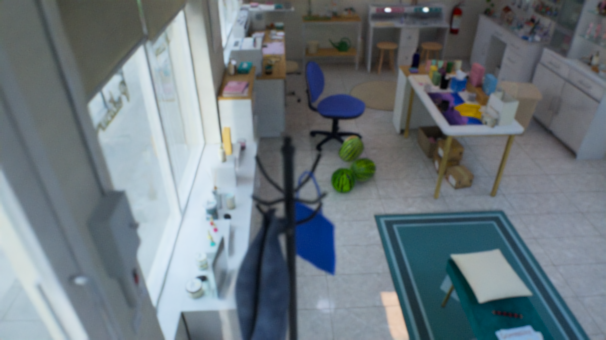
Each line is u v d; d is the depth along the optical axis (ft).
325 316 9.276
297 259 10.723
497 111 11.488
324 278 10.192
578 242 11.162
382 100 18.785
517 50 17.363
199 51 10.847
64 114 3.756
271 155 14.945
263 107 15.317
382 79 20.920
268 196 12.942
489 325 7.394
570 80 14.793
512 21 19.357
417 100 15.464
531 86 15.755
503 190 13.139
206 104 11.711
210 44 11.237
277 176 13.845
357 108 14.313
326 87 20.088
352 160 14.246
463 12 21.754
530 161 14.544
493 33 19.344
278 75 14.713
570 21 15.516
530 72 17.267
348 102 14.813
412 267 10.450
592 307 9.396
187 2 10.143
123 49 6.154
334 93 19.489
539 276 10.164
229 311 7.531
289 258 5.487
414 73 15.011
